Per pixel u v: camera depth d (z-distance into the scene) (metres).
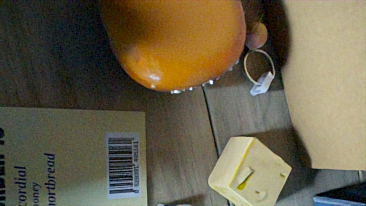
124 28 0.177
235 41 0.203
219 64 0.201
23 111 0.195
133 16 0.176
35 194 0.197
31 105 0.198
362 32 0.208
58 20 0.205
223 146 0.259
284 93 0.288
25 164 0.195
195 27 0.190
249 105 0.271
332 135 0.254
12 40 0.194
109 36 0.184
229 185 0.223
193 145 0.248
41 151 0.199
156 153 0.234
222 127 0.259
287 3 0.253
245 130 0.269
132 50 0.180
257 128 0.275
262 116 0.277
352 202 0.262
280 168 0.247
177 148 0.242
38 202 0.198
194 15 0.189
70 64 0.208
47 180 0.200
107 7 0.177
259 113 0.276
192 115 0.247
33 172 0.197
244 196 0.229
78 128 0.209
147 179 0.231
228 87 0.262
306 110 0.269
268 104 0.280
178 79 0.191
